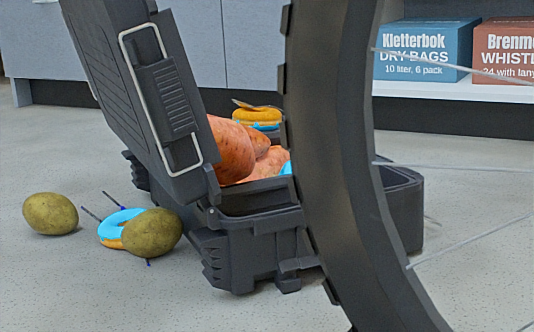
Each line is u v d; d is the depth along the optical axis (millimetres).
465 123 1600
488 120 1572
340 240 496
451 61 1611
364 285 498
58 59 2069
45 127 1946
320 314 857
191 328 842
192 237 885
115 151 1655
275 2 1664
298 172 496
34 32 2087
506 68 1553
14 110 2206
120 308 901
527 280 912
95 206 1287
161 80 762
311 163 489
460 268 956
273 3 1667
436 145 1548
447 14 2041
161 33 760
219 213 881
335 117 477
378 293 498
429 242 1046
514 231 1067
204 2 1762
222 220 864
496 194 1227
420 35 1629
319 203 495
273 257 899
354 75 467
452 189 1265
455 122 1611
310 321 842
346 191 489
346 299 506
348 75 466
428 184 1299
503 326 806
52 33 2051
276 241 891
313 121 479
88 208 1278
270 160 1179
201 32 1792
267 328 832
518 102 1471
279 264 898
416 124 1659
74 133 1857
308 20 459
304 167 493
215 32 1771
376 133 1678
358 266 497
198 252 1026
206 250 881
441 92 1546
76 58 2032
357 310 504
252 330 830
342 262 499
